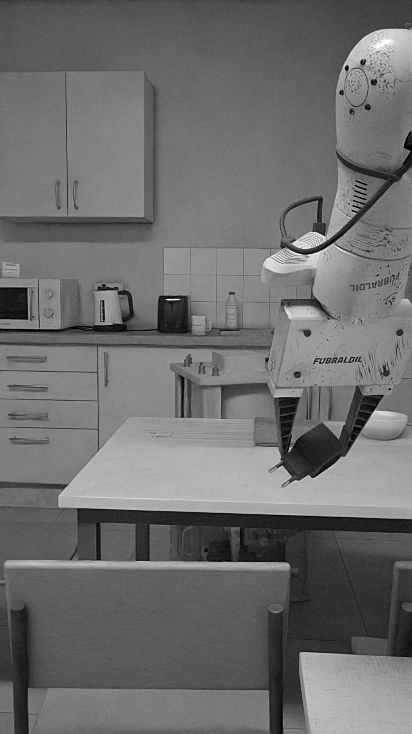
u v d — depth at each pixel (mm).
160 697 1152
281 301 573
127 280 3784
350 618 2333
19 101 3379
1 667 2015
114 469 1517
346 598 2481
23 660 894
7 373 3304
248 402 2345
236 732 1064
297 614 2357
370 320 551
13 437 3344
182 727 1075
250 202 3682
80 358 3269
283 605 886
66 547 1799
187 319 3438
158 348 3236
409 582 884
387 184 459
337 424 2030
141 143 3363
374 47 427
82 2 3611
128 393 3274
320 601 2455
